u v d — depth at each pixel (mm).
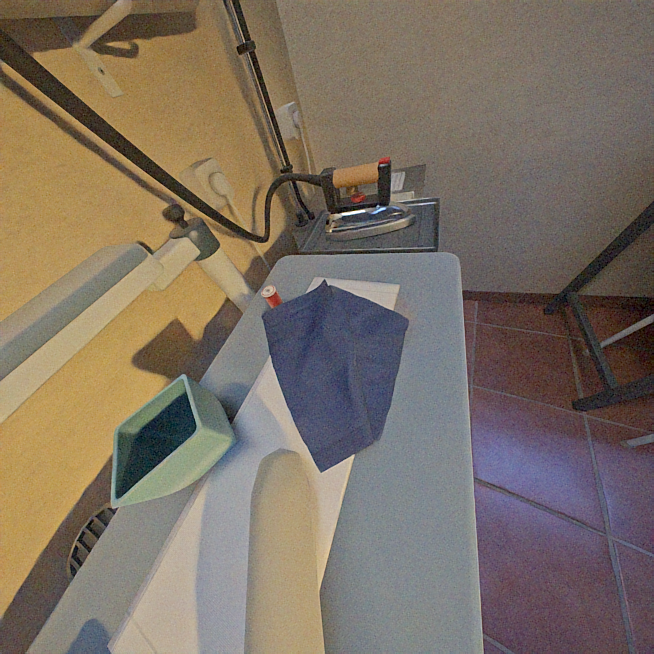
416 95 674
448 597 153
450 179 831
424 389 241
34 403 284
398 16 566
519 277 1092
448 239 1035
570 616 610
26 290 267
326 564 178
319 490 209
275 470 179
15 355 195
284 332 339
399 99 692
